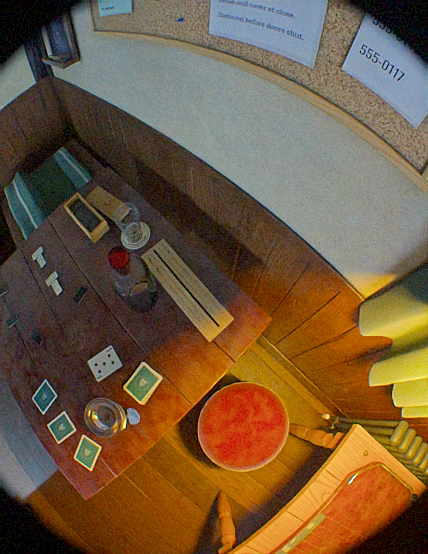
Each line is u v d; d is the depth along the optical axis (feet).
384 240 1.316
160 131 2.359
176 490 3.553
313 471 3.686
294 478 3.650
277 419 2.778
